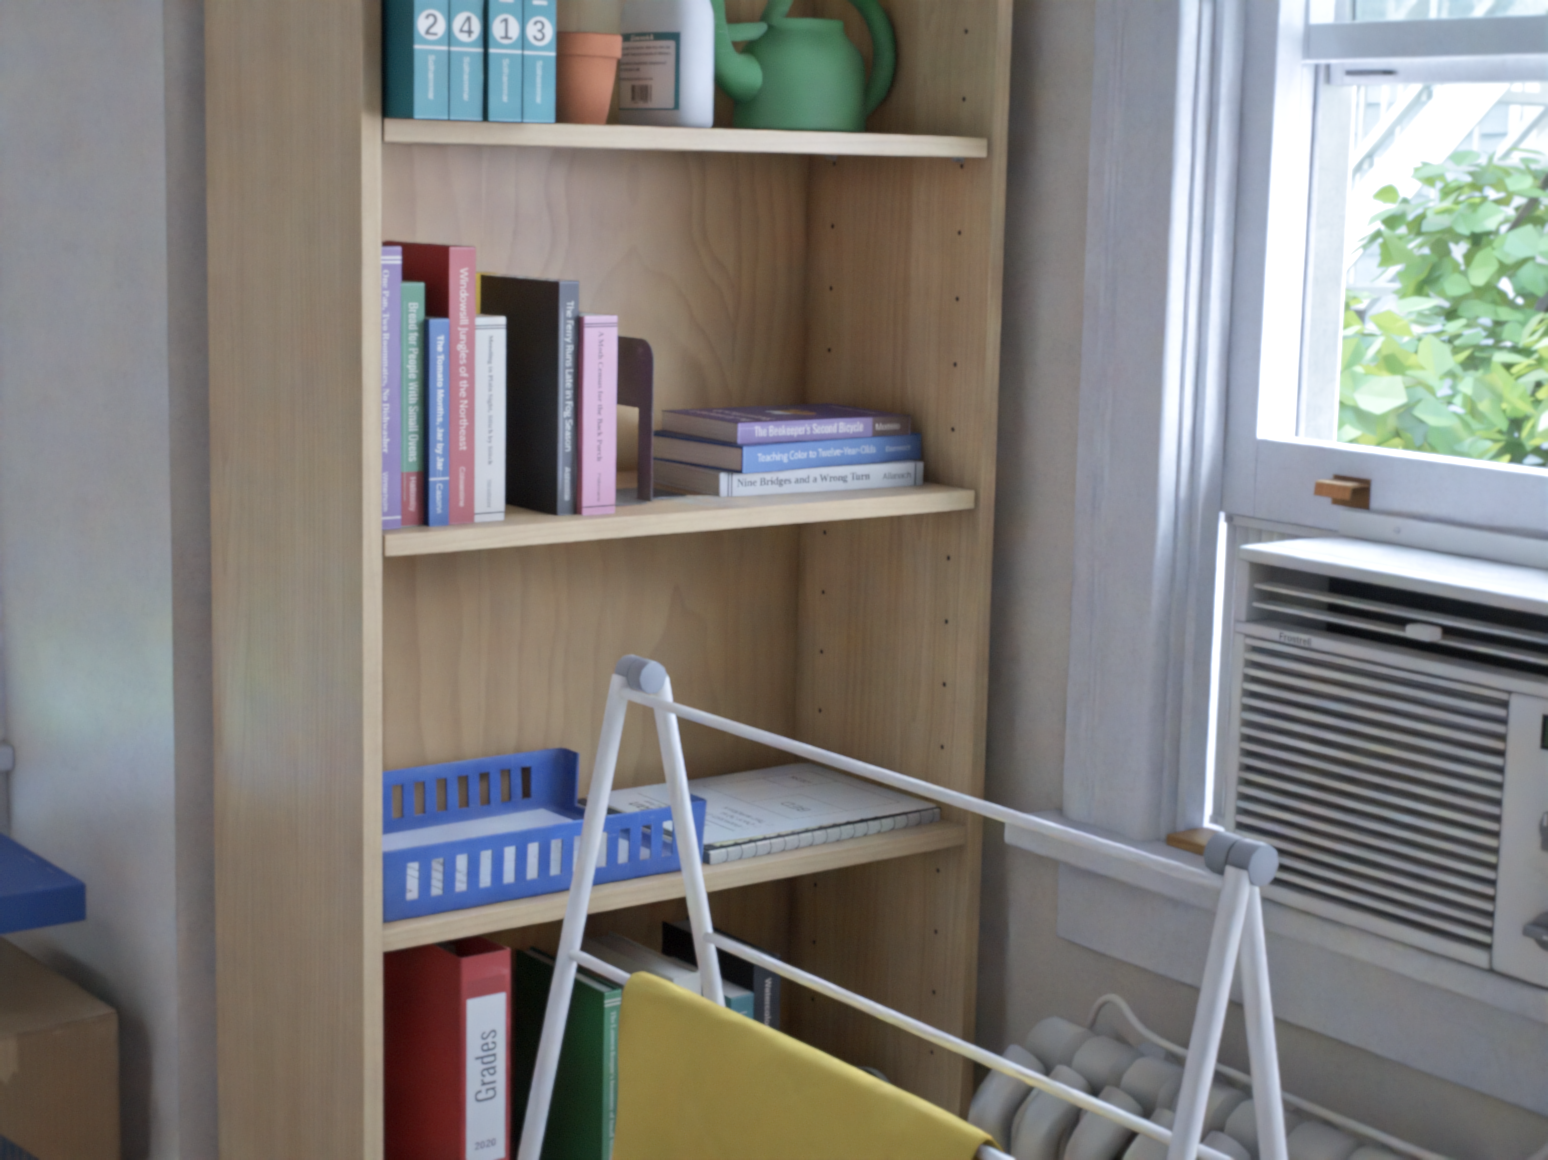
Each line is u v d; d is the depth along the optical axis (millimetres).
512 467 2283
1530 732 1947
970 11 2434
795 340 2675
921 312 2526
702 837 2353
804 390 2689
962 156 2408
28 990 2457
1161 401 2341
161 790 2386
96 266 2416
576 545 2546
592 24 2473
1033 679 2541
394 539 2099
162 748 2376
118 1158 2423
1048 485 2502
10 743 2704
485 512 2184
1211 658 2399
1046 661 2524
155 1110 2457
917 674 2573
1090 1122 2177
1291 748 2166
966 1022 2561
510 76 2052
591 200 2500
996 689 2588
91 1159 2405
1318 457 2282
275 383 2184
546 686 2548
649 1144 1915
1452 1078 2133
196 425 2324
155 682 2378
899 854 2481
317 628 2155
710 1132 1847
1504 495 2123
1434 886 2038
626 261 2535
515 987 2576
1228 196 2327
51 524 2560
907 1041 2631
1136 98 2341
